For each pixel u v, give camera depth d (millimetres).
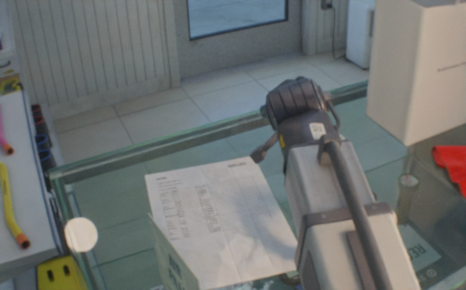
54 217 1846
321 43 3578
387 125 1023
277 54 3561
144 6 2879
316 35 3528
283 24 3452
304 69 3396
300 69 3402
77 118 2991
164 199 884
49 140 2462
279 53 3564
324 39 3571
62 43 2769
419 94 922
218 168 952
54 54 2780
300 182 540
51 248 1139
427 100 944
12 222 1178
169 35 3034
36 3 2578
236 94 3141
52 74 2838
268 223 823
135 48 2993
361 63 3335
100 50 2900
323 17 3472
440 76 926
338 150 518
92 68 2934
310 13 3394
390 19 917
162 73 3161
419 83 906
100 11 2775
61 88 2907
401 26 894
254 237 798
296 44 3587
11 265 1110
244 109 2987
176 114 2974
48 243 1152
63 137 2822
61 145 2754
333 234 481
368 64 3331
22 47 2669
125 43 2947
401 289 434
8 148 1455
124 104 3102
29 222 1215
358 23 3231
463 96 995
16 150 1490
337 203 517
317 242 475
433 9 828
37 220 1221
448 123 1016
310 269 486
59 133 2860
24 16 2583
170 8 2945
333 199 521
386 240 473
